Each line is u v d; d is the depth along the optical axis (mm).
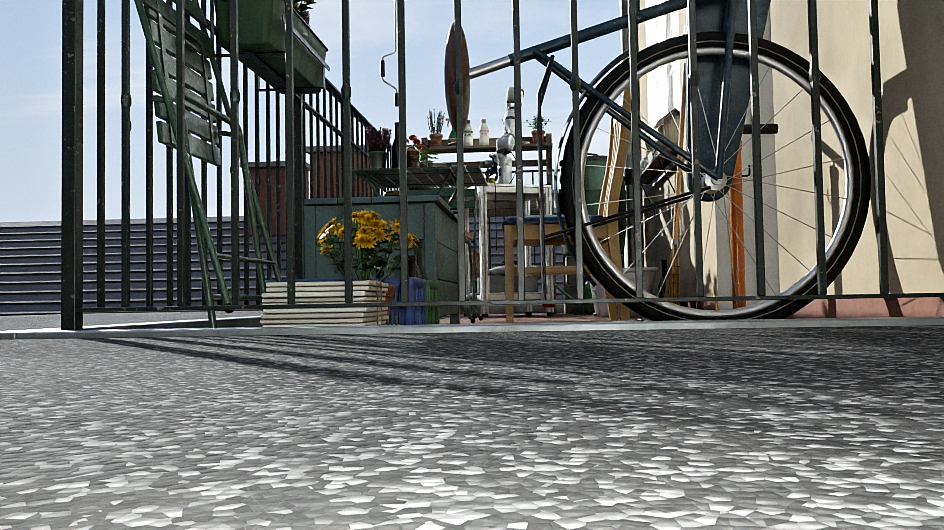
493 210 5768
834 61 2060
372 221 2019
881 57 1780
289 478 268
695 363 717
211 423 392
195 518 220
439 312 2945
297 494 245
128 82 1645
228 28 2214
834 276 1838
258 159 2735
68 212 1629
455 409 426
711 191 1904
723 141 1825
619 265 3511
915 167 1631
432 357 848
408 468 280
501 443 324
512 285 3528
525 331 1435
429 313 2522
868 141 1860
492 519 214
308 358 866
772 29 2590
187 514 225
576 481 256
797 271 2391
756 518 210
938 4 1525
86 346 1197
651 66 1893
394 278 2193
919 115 1610
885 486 242
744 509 219
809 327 1388
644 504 226
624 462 283
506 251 3535
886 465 271
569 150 1892
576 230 1561
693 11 1561
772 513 215
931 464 271
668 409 411
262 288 2117
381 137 3919
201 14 2165
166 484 262
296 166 3198
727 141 1913
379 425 376
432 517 217
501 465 282
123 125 1637
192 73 2016
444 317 5000
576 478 260
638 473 266
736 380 572
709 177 1850
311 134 3394
